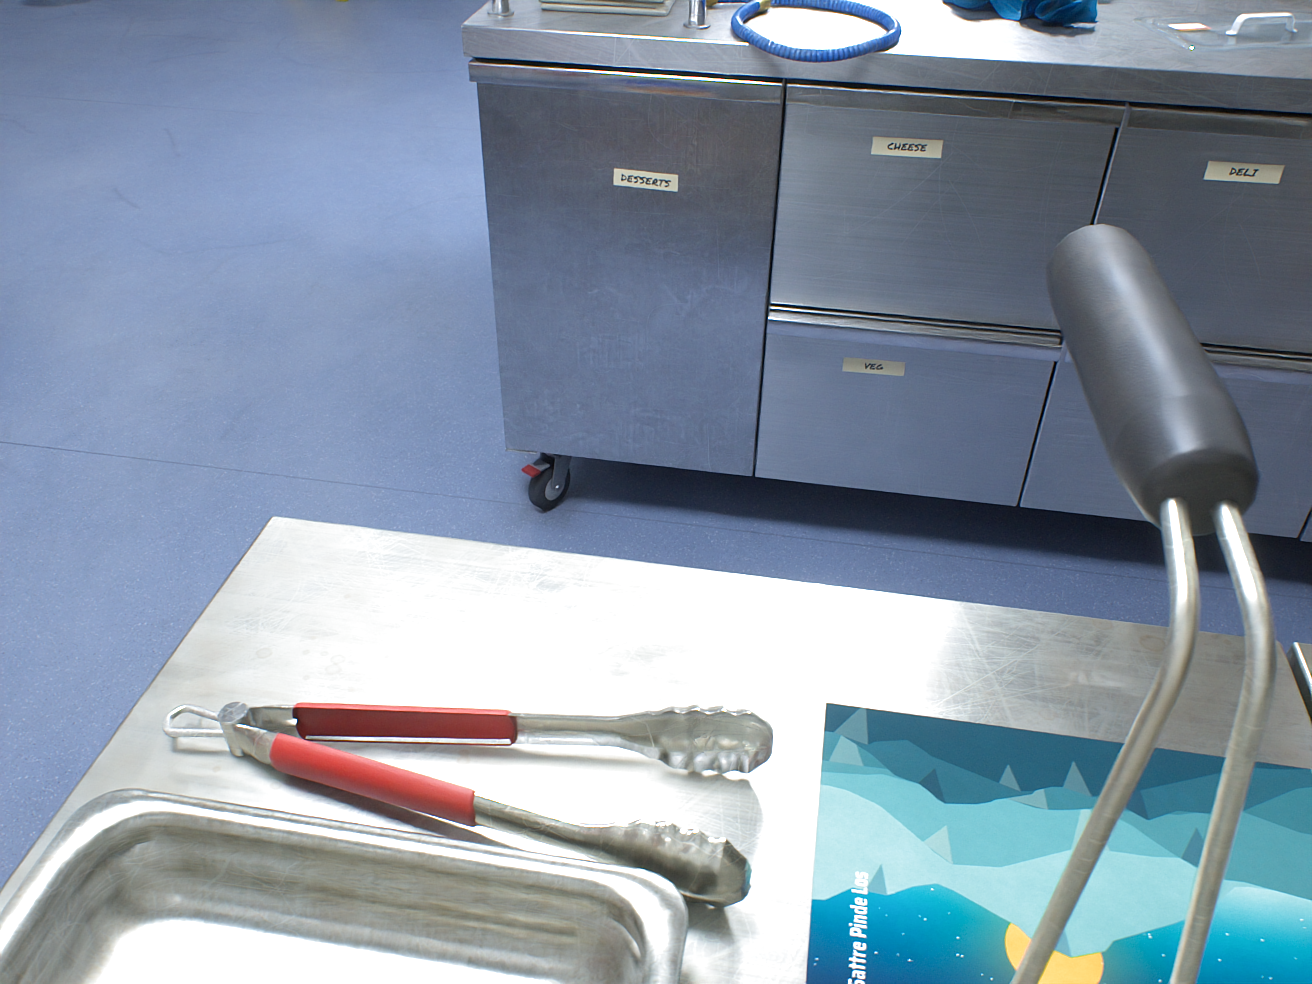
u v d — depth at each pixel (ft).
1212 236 5.353
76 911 1.513
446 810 1.660
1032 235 5.500
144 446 7.645
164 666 1.973
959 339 5.771
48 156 11.837
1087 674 1.989
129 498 7.184
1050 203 5.392
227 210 10.796
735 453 6.565
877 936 1.576
